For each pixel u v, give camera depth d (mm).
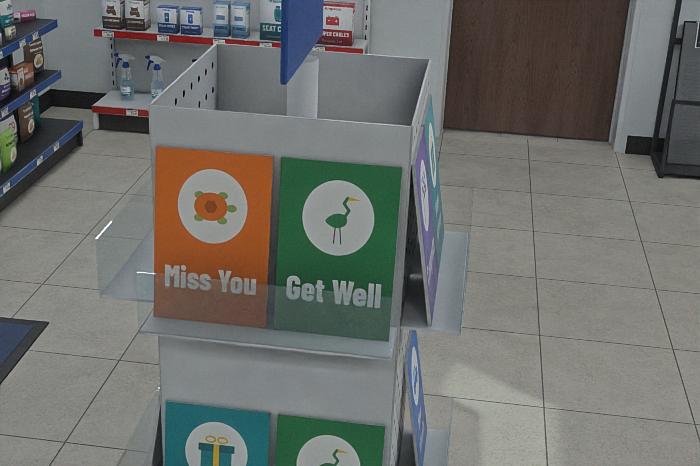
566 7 5311
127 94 5433
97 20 5535
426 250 877
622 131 5370
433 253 938
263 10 5155
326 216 837
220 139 835
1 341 3416
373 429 923
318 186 832
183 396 942
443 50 5333
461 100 5589
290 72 837
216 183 843
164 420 956
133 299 910
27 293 3749
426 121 943
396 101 1023
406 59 1004
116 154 5107
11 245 4111
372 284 847
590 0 5279
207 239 856
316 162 827
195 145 840
